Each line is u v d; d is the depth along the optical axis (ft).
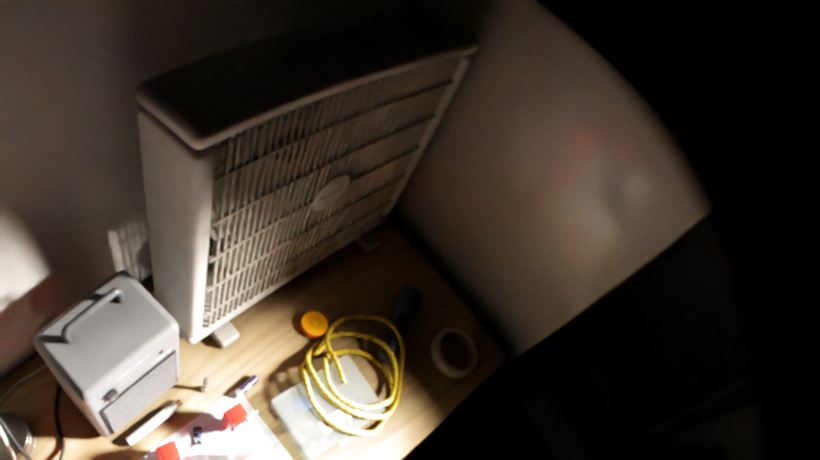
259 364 3.092
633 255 1.783
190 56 1.674
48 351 2.297
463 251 3.027
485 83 1.906
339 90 1.498
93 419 2.573
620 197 1.644
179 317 2.799
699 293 3.698
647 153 1.319
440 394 3.064
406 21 1.546
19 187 1.835
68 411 3.040
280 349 3.110
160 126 1.506
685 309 4.054
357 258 3.237
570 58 1.331
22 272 2.348
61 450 2.964
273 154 1.699
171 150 1.555
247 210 2.212
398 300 3.081
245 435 3.012
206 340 3.119
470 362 3.043
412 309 3.038
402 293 3.073
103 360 2.283
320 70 1.439
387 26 1.527
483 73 1.863
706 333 3.869
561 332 6.353
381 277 3.212
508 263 2.720
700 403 4.025
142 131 1.617
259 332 3.130
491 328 3.253
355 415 2.876
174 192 1.774
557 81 1.505
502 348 3.267
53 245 2.324
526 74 1.635
